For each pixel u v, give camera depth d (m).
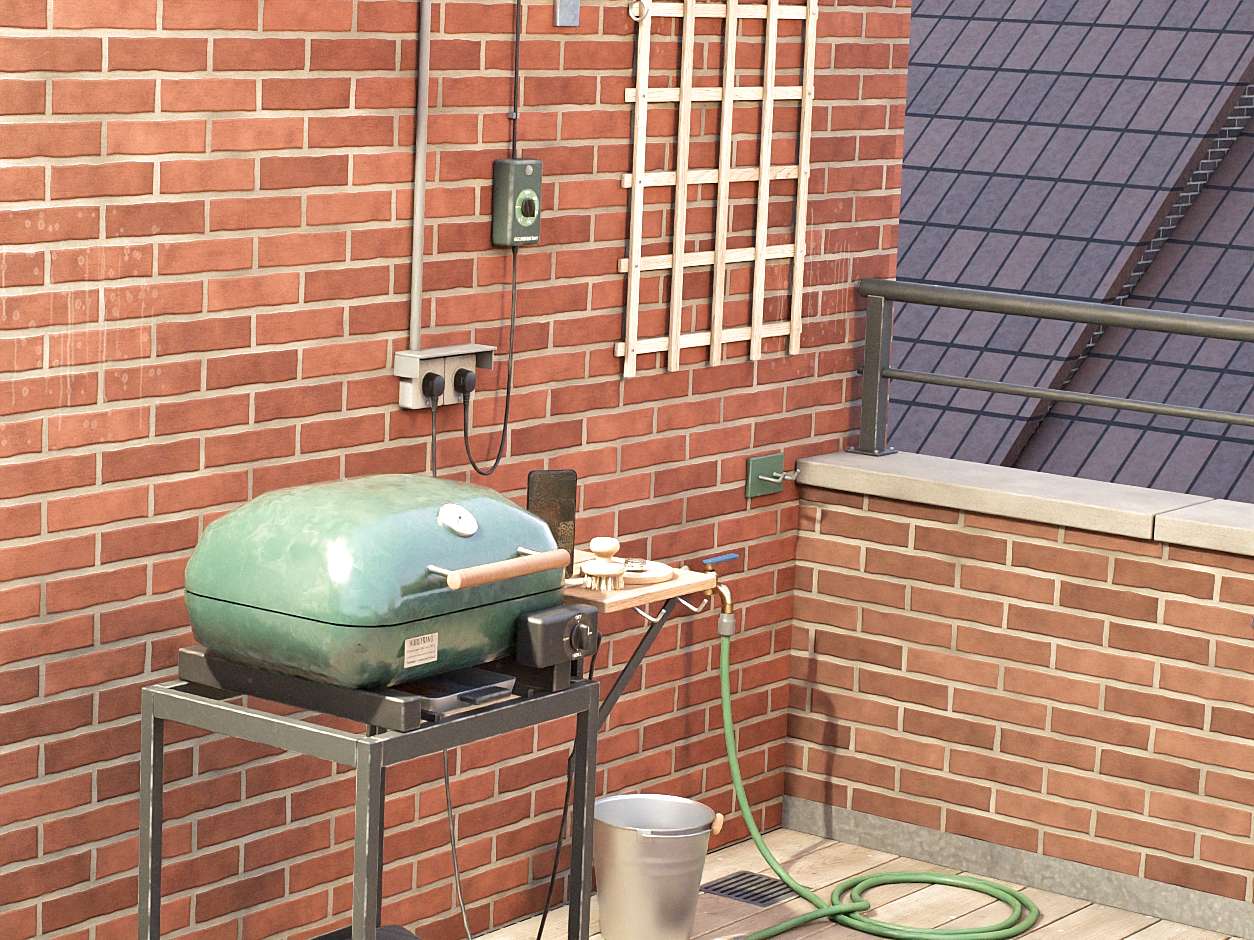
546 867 5.708
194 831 4.921
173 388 4.749
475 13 5.216
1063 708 5.926
